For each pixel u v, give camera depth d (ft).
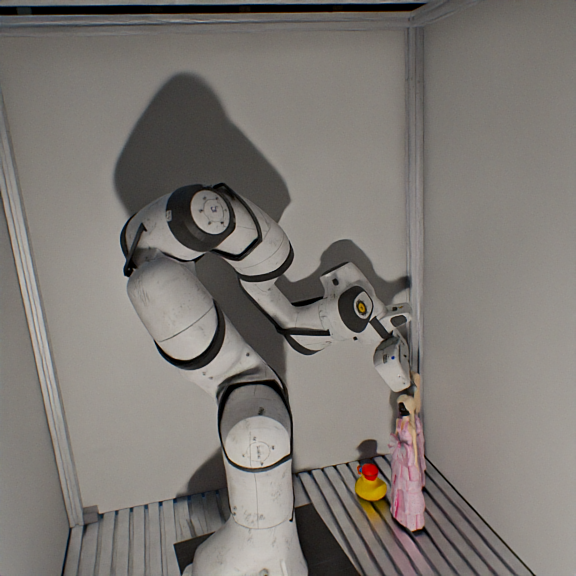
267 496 2.914
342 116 3.831
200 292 2.696
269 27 3.474
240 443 2.572
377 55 3.786
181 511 4.085
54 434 3.779
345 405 4.420
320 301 3.590
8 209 3.358
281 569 3.008
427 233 4.049
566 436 2.884
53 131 3.402
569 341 2.771
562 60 2.574
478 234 3.419
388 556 3.578
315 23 3.537
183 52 3.475
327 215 3.983
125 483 4.109
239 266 3.131
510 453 3.394
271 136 3.743
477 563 3.425
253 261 3.078
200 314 2.653
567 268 2.718
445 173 3.700
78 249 3.611
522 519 3.362
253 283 3.260
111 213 3.607
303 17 3.510
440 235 3.871
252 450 2.566
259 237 2.967
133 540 3.816
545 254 2.858
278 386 2.872
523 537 3.377
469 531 3.699
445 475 4.275
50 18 3.165
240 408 2.675
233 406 2.717
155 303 2.591
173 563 3.583
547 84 2.687
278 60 3.631
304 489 4.298
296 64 3.666
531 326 3.042
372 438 4.565
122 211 3.621
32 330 3.571
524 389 3.176
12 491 2.779
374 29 3.705
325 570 3.250
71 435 3.913
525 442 3.232
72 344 3.755
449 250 3.779
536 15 2.698
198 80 3.538
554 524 3.073
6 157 3.285
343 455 4.535
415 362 4.369
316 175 3.889
